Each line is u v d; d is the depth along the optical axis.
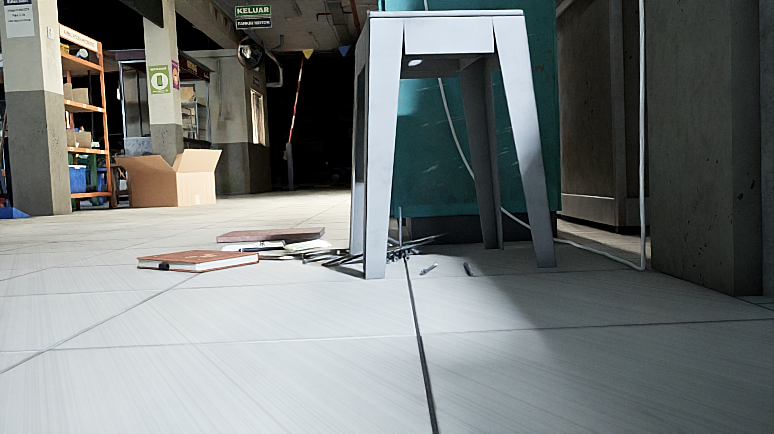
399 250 1.397
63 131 5.377
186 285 1.159
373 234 1.134
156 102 8.177
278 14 11.302
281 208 4.522
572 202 2.131
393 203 1.640
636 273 1.068
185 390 0.559
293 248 1.649
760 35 0.823
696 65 0.920
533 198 1.170
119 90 8.898
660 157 1.056
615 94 1.691
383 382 0.557
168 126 8.193
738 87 0.830
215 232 2.460
